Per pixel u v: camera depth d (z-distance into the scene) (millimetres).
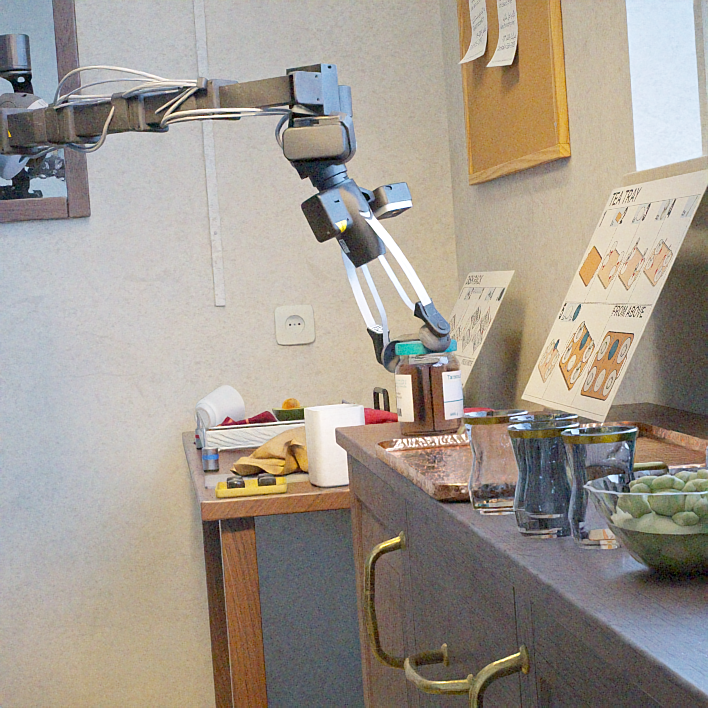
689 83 2355
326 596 3740
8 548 3660
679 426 2005
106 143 3653
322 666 3744
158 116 2150
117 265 3665
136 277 3670
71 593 3678
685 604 996
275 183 3696
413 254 3734
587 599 1031
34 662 3675
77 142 2237
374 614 1814
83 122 2223
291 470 2670
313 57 3695
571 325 2245
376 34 3708
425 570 1686
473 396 3671
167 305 3679
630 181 2312
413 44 3718
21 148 2318
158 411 3685
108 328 3667
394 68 3715
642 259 2052
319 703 3746
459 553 1485
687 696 814
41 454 3661
